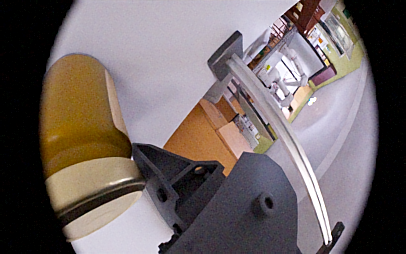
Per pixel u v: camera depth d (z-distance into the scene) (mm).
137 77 79
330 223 454
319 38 1705
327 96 2127
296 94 3653
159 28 61
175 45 85
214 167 69
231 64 143
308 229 702
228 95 3985
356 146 537
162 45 75
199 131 713
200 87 177
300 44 1199
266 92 129
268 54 1202
